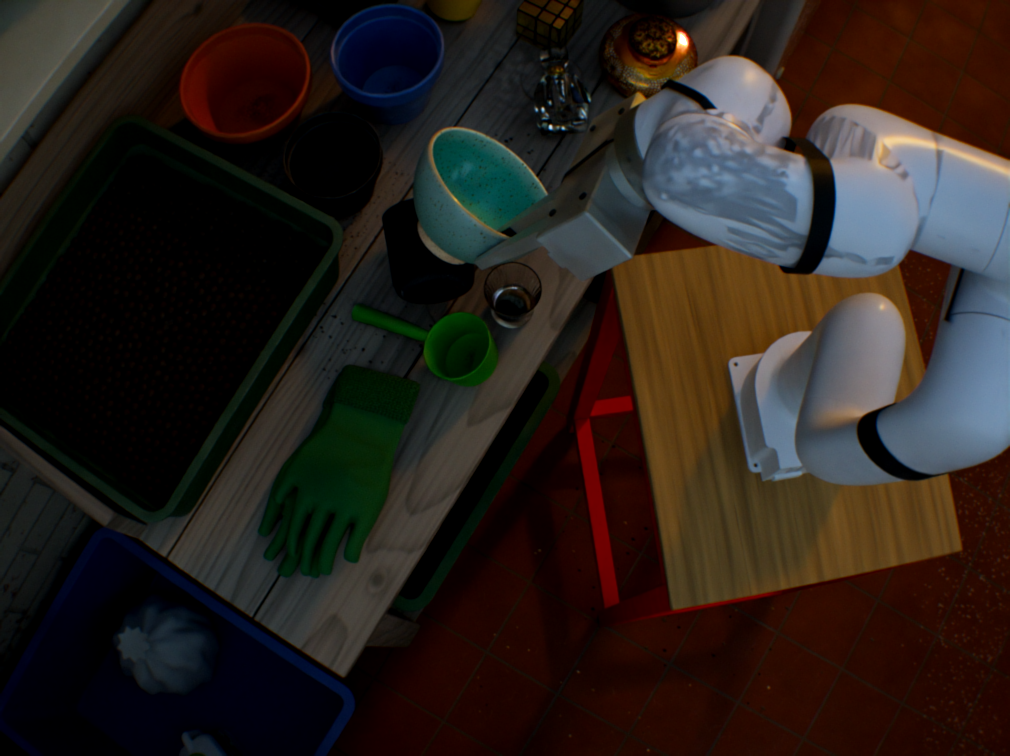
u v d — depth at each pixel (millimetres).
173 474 989
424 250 1007
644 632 1852
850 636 1841
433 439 1049
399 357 1071
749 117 594
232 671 1834
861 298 853
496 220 903
